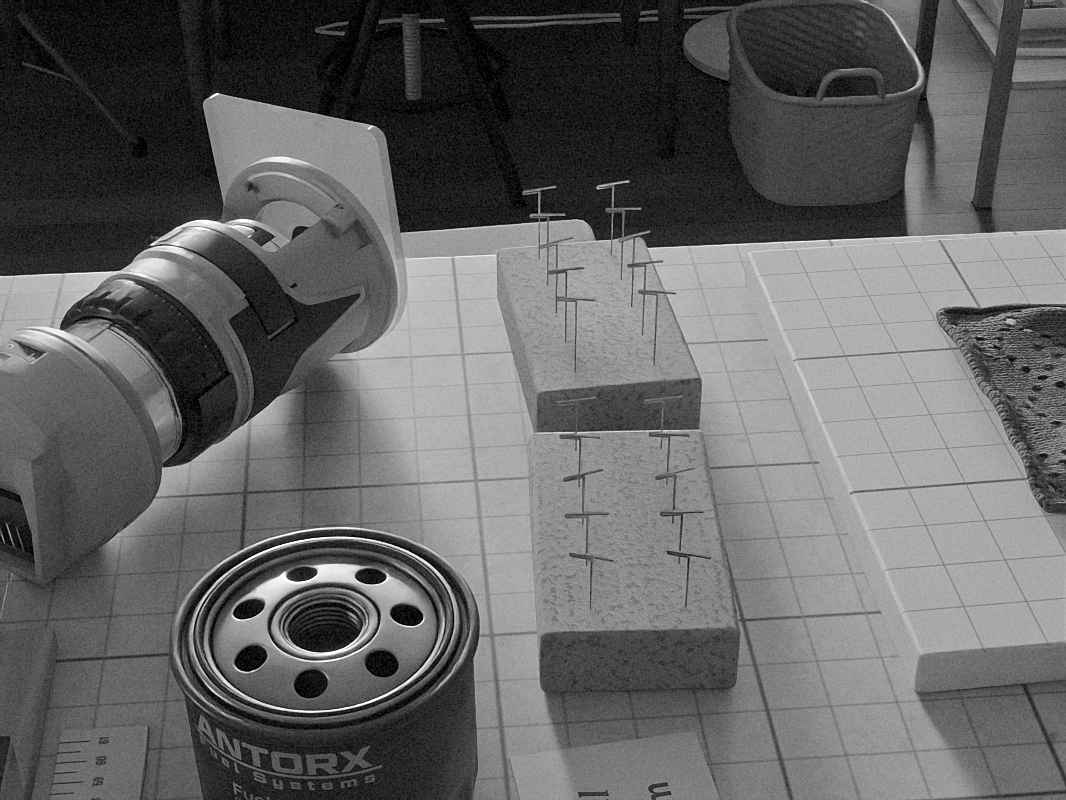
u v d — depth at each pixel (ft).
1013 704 2.285
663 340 2.776
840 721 2.260
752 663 2.344
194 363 2.490
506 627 2.398
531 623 2.405
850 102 8.322
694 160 9.064
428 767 1.956
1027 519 2.479
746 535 2.553
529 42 10.199
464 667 1.935
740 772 2.191
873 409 2.687
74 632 2.389
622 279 2.920
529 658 2.351
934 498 2.516
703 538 2.393
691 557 2.362
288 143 9.204
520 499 2.618
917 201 8.729
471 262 3.153
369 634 1.968
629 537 2.395
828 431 2.642
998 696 2.296
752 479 2.657
